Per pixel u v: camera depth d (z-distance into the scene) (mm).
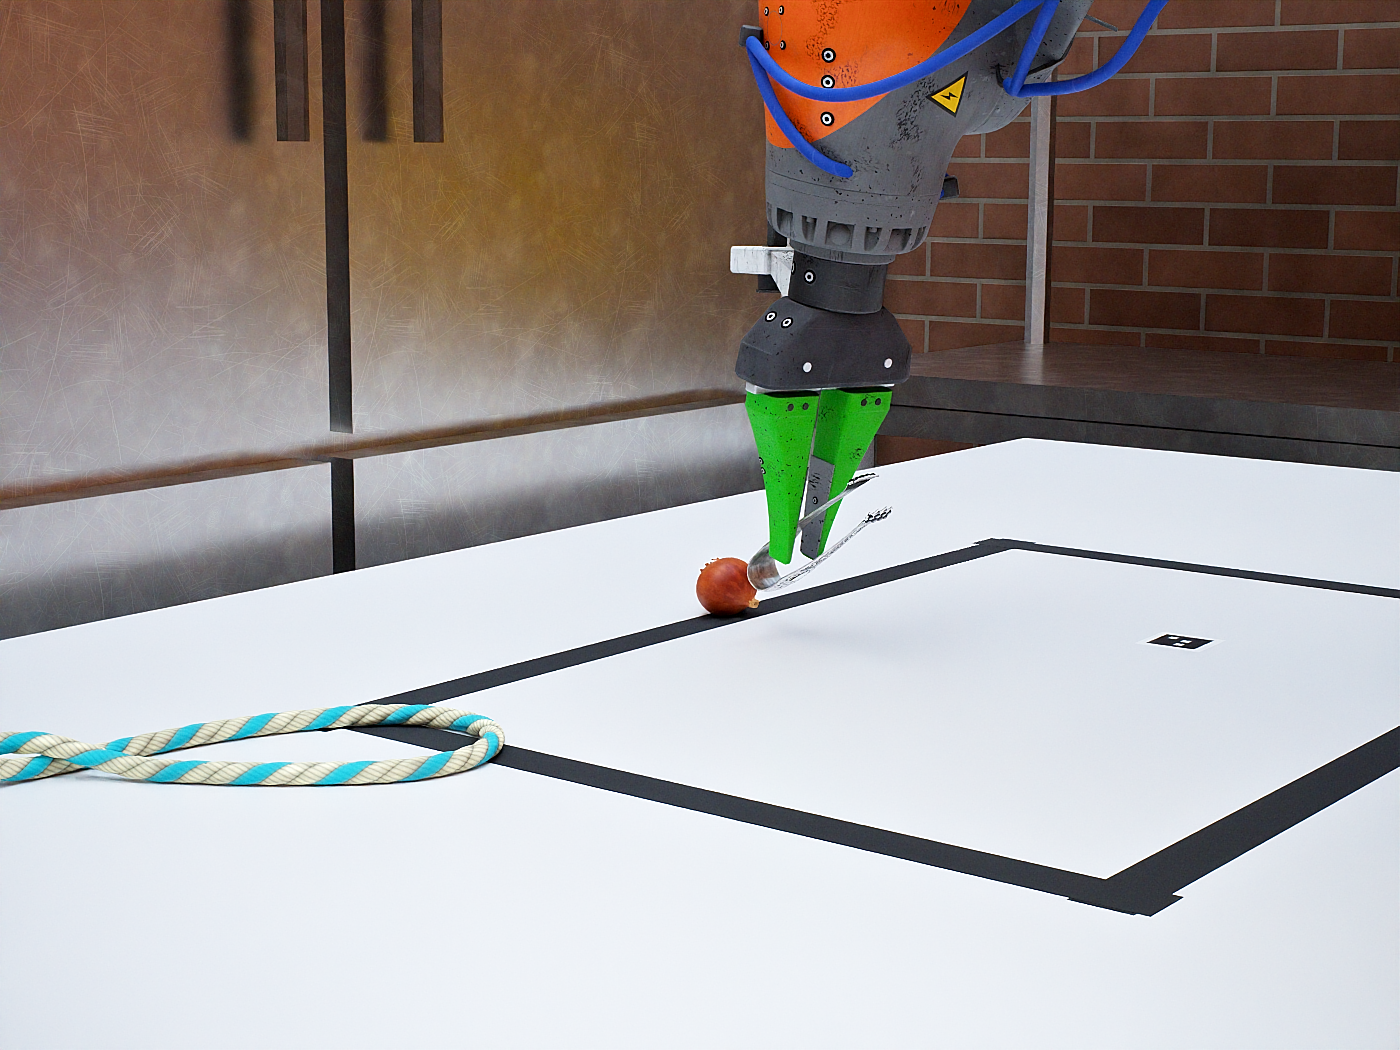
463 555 1692
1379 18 3247
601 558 1682
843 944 865
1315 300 3360
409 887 929
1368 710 1233
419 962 844
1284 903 915
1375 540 1777
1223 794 1070
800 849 983
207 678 1295
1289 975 835
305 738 1164
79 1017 789
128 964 840
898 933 878
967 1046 767
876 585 1582
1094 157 3550
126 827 1010
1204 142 3435
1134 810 1043
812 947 862
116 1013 793
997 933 878
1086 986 823
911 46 1219
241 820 1021
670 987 820
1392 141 3258
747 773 1102
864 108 1233
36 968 836
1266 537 1789
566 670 1319
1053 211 3607
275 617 1464
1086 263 3583
